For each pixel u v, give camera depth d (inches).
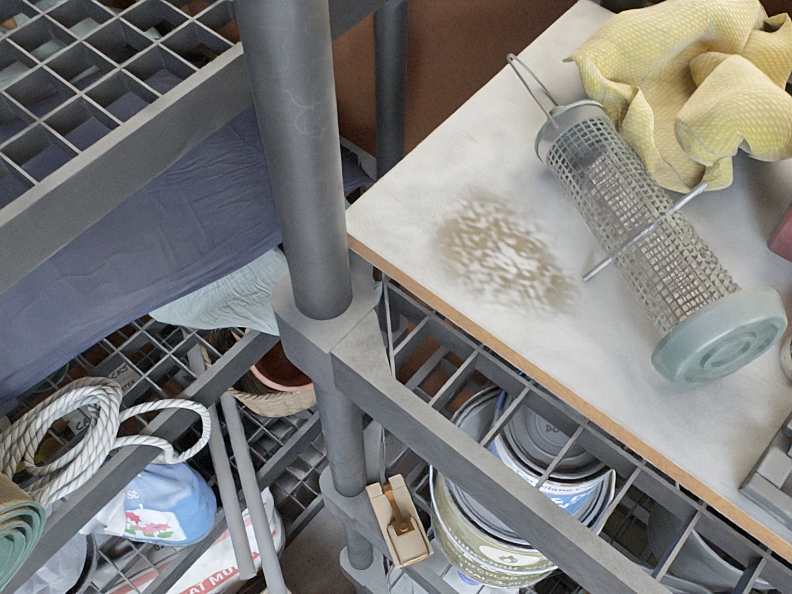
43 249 23.96
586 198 21.71
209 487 47.99
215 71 25.54
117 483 36.61
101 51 27.30
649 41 22.24
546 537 18.35
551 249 20.76
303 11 12.02
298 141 14.41
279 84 13.17
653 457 18.06
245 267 40.16
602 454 19.16
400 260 20.56
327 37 12.98
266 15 11.94
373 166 45.44
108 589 49.46
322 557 68.81
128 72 25.58
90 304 36.48
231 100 27.00
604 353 19.07
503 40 35.77
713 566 27.72
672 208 18.86
